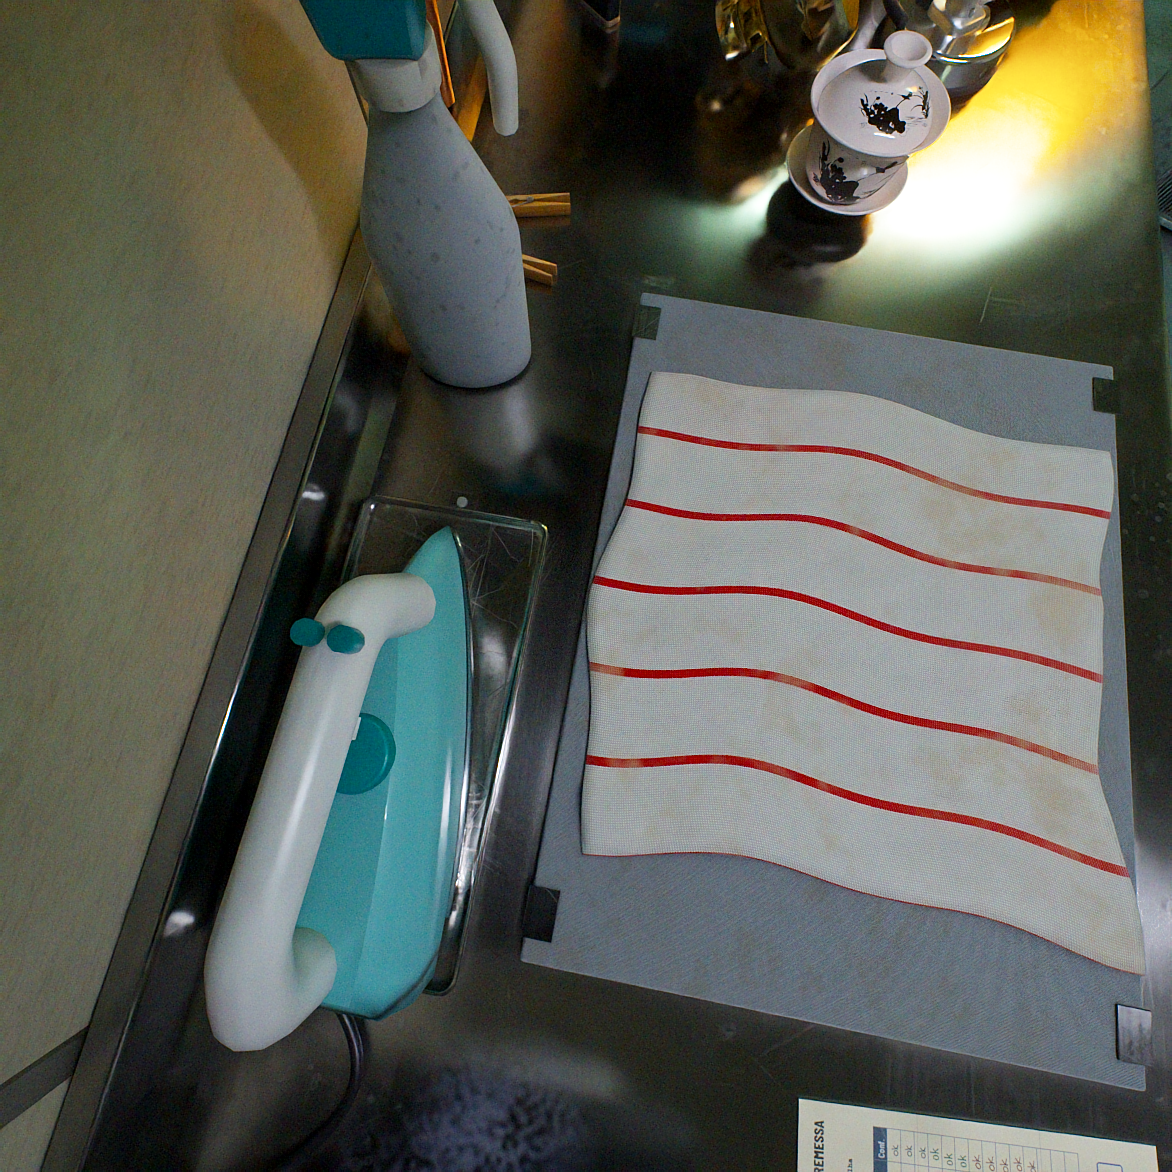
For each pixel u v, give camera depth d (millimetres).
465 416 395
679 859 320
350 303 346
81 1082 250
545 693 350
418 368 403
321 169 316
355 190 355
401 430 392
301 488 318
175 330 236
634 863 319
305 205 308
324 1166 293
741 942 310
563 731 337
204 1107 298
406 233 272
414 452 388
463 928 308
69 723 220
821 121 368
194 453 260
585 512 378
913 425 383
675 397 387
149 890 268
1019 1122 298
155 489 241
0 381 173
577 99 462
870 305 417
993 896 314
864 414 385
